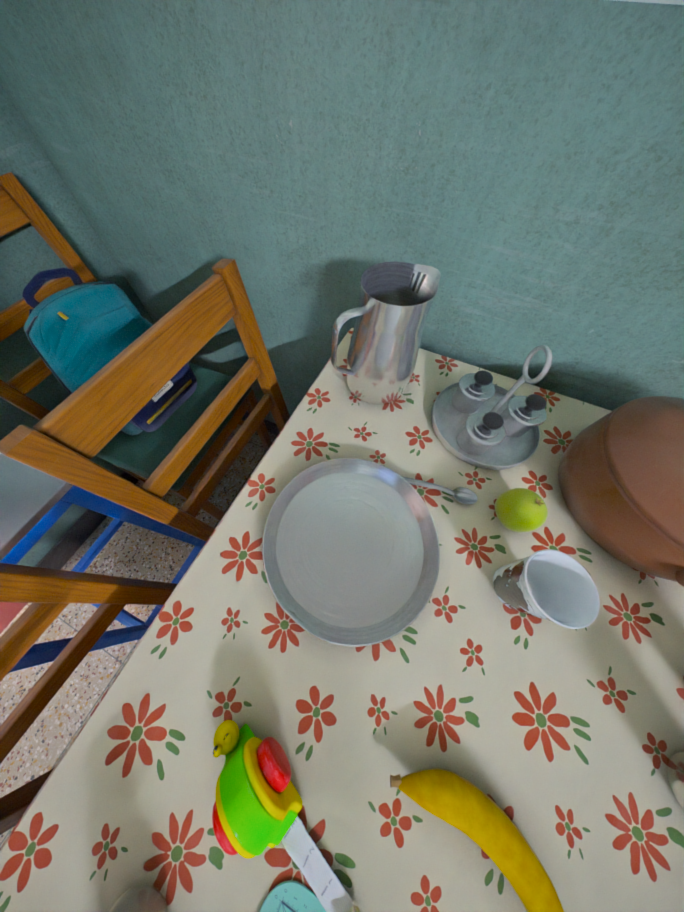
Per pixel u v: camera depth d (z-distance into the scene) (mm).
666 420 345
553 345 479
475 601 355
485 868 251
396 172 387
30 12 423
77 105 505
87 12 394
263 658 323
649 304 382
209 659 321
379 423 487
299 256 553
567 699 310
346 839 258
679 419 345
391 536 391
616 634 340
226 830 219
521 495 367
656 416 351
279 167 444
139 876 246
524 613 328
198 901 240
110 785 272
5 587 296
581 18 248
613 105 275
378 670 319
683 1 225
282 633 335
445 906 241
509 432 464
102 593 410
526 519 359
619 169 304
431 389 527
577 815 268
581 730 297
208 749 285
